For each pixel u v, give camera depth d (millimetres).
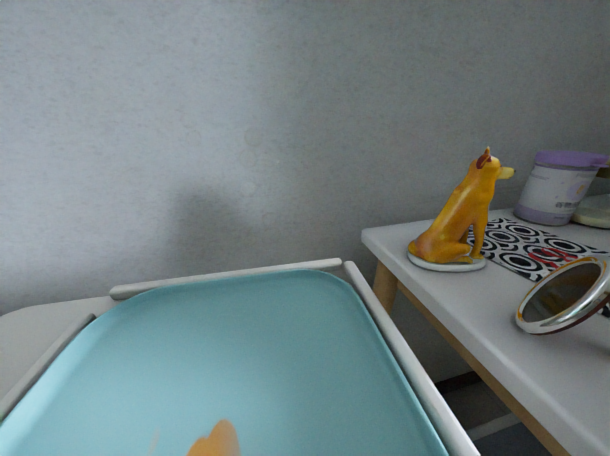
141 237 308
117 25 215
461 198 236
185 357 152
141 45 225
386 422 117
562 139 418
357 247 411
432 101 325
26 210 262
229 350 156
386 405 124
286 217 348
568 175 323
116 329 174
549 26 319
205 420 120
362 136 322
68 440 114
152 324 178
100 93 233
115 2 208
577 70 361
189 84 248
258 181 313
